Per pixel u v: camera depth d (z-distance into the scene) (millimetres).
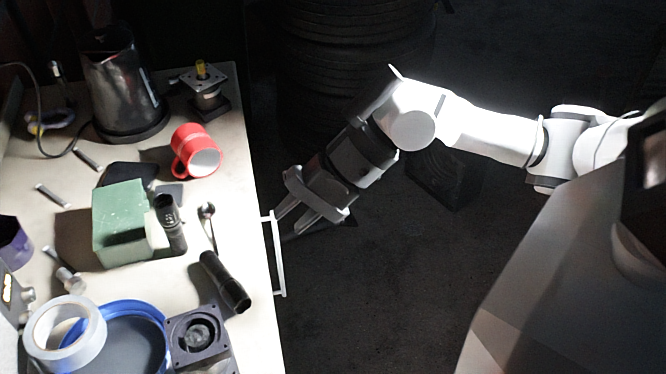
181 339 774
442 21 3322
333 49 1958
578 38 3158
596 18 3314
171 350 738
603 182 453
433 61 3019
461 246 2117
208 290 963
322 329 1877
